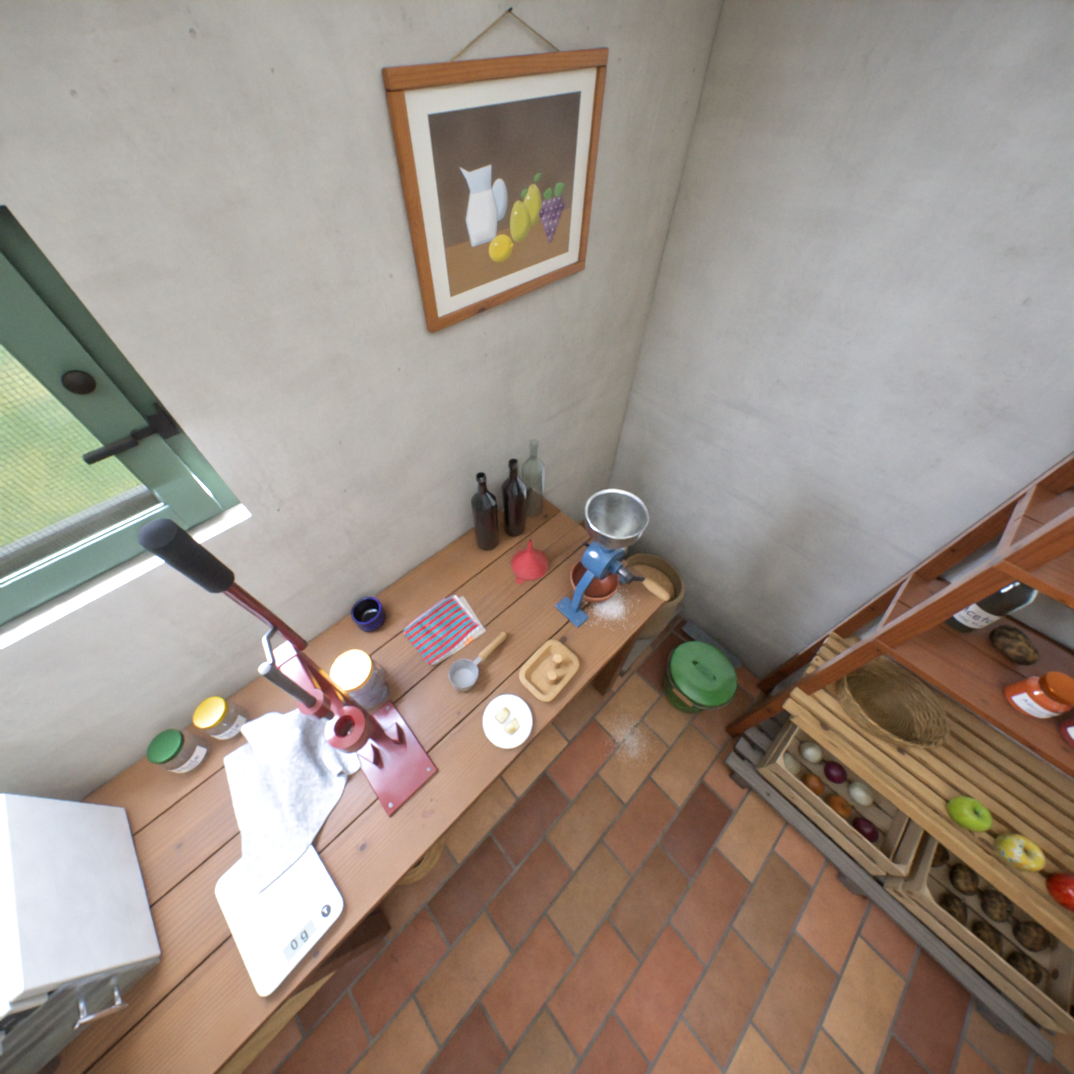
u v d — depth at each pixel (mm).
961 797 1099
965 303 842
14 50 379
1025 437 879
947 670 978
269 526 852
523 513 1420
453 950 1385
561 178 836
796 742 1676
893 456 1074
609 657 1106
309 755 911
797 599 1536
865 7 744
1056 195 702
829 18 780
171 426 646
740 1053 1245
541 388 1211
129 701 861
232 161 516
